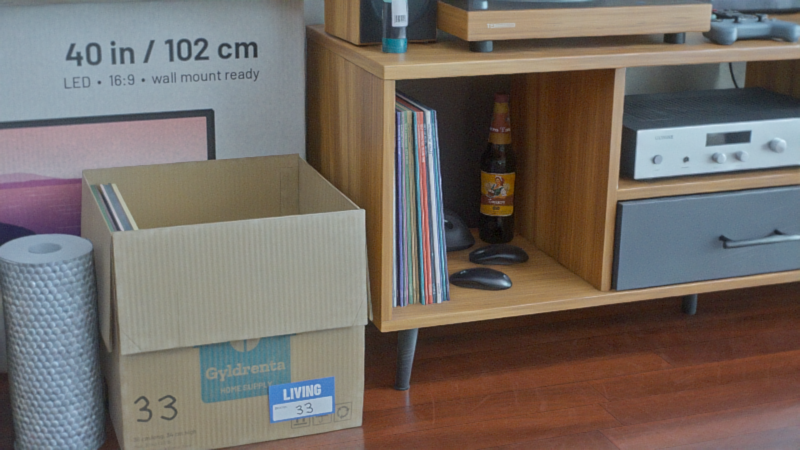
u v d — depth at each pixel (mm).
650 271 2052
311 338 1810
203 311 1726
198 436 1793
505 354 2154
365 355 2142
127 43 1962
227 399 1792
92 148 1992
